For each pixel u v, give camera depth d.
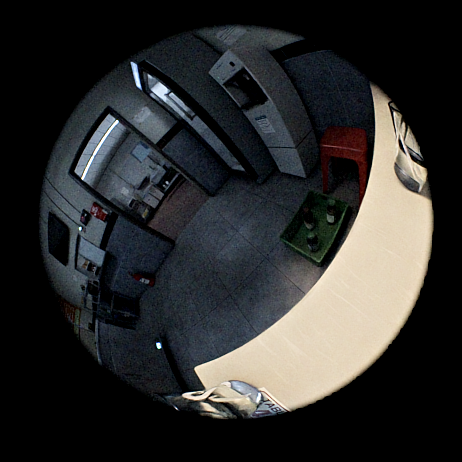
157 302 1.393
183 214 2.188
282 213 0.976
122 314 1.328
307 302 0.057
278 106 0.537
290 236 0.819
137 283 1.697
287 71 0.404
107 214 1.063
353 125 0.449
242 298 0.807
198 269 1.232
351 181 0.687
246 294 0.808
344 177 0.741
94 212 0.934
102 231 1.110
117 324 1.186
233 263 1.019
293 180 1.067
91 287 1.117
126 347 0.446
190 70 0.437
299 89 0.511
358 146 0.327
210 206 1.715
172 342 0.873
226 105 0.738
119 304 1.589
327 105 0.482
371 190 0.056
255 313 0.693
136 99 0.678
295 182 1.042
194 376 0.512
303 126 0.693
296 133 0.693
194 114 0.705
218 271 1.067
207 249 1.304
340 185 0.744
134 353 0.452
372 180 0.057
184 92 0.550
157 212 3.883
